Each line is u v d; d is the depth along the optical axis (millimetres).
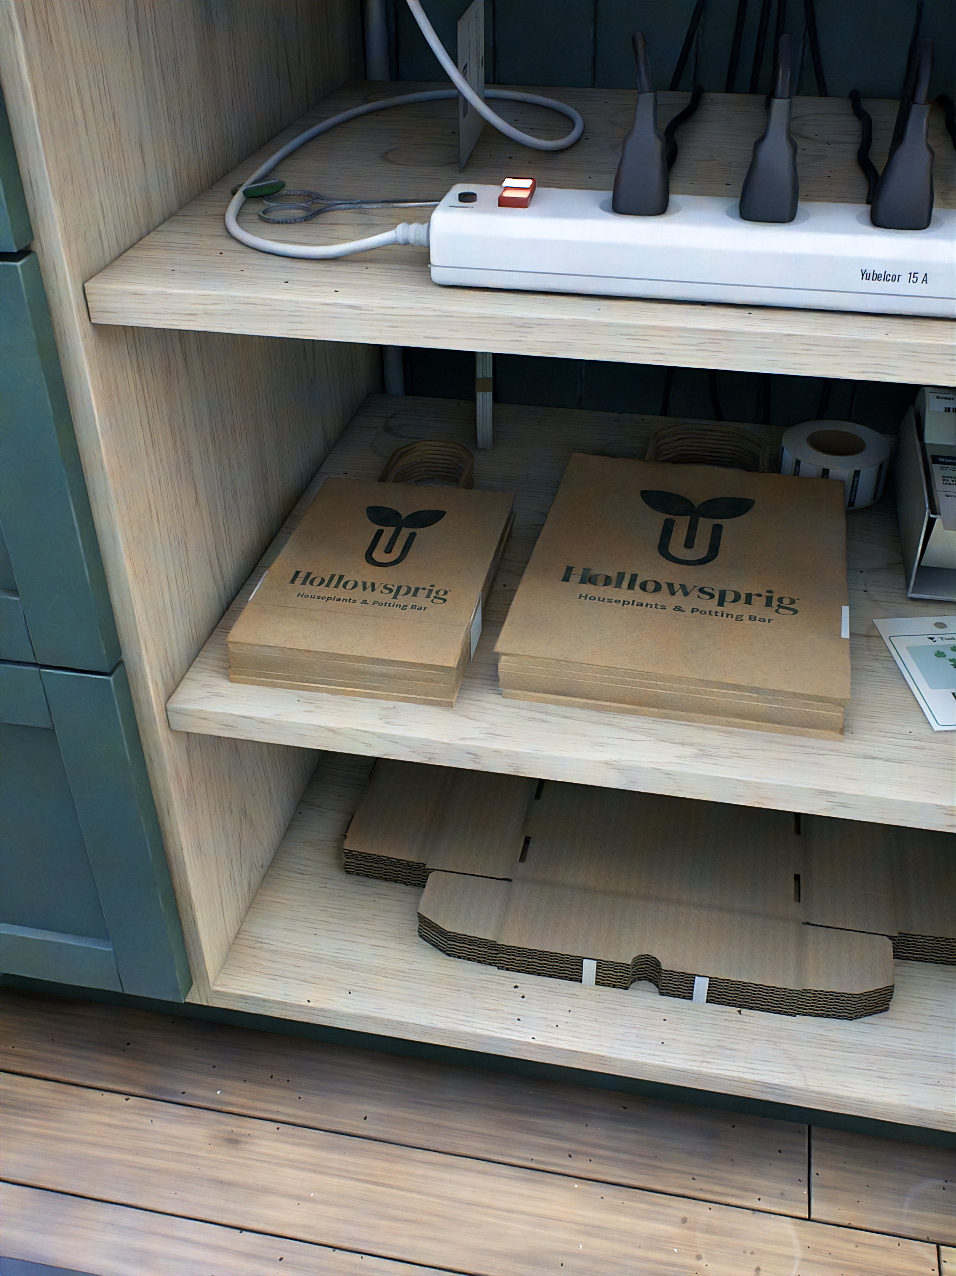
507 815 1001
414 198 722
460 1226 870
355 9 974
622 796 1018
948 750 723
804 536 856
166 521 740
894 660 794
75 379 634
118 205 642
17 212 575
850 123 851
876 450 947
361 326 597
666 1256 852
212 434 792
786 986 863
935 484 833
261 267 631
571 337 579
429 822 996
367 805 1012
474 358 1048
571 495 904
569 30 965
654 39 956
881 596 852
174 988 875
